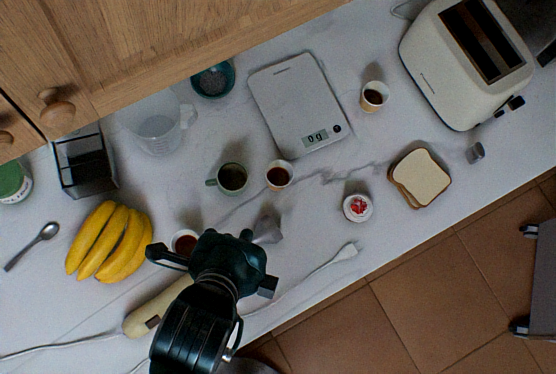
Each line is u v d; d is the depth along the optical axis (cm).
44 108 54.1
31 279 119.9
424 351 212.3
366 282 216.6
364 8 141.7
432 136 135.3
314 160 131.4
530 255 224.5
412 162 130.5
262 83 132.8
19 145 62.7
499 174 134.5
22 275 119.9
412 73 135.9
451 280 219.5
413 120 135.8
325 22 139.9
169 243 124.1
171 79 67.2
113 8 49.4
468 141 135.8
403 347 212.0
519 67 120.0
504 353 214.7
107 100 63.8
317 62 137.2
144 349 118.6
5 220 122.3
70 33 50.6
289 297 123.6
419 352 212.1
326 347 209.6
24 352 116.0
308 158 131.4
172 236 118.2
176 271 122.8
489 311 217.9
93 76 59.2
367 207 124.7
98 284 120.8
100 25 50.9
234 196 124.2
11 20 43.9
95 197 125.1
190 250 122.2
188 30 59.5
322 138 130.8
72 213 123.8
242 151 130.4
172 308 62.8
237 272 73.0
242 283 73.4
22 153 64.7
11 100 55.7
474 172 134.1
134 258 119.3
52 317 118.5
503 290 220.3
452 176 133.4
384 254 127.6
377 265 126.9
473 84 118.5
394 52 139.6
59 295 119.6
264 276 76.0
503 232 225.8
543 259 209.3
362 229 128.5
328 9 72.1
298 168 130.6
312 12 70.5
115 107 66.3
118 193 125.7
